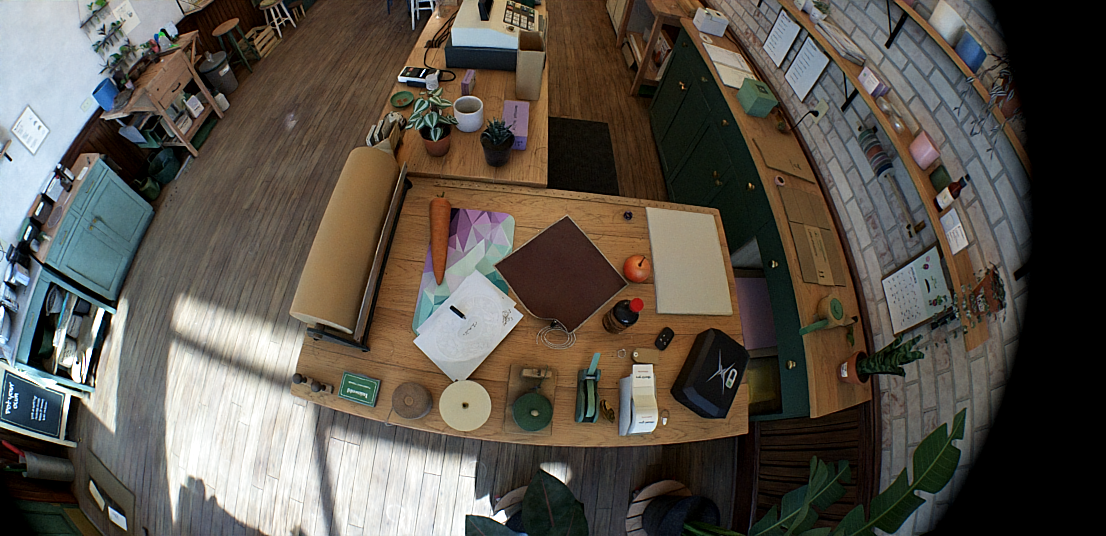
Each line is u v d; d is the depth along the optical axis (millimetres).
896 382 474
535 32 1090
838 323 664
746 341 1107
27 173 957
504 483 1259
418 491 1237
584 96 2591
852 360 568
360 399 687
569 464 1294
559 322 755
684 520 852
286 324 1660
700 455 1241
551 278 856
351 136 2397
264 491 1163
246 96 2797
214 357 1527
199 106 2384
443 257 851
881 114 543
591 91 2628
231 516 1047
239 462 1227
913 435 317
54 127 1157
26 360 706
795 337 782
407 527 1137
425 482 1262
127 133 1701
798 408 674
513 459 1320
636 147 2295
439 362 731
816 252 845
